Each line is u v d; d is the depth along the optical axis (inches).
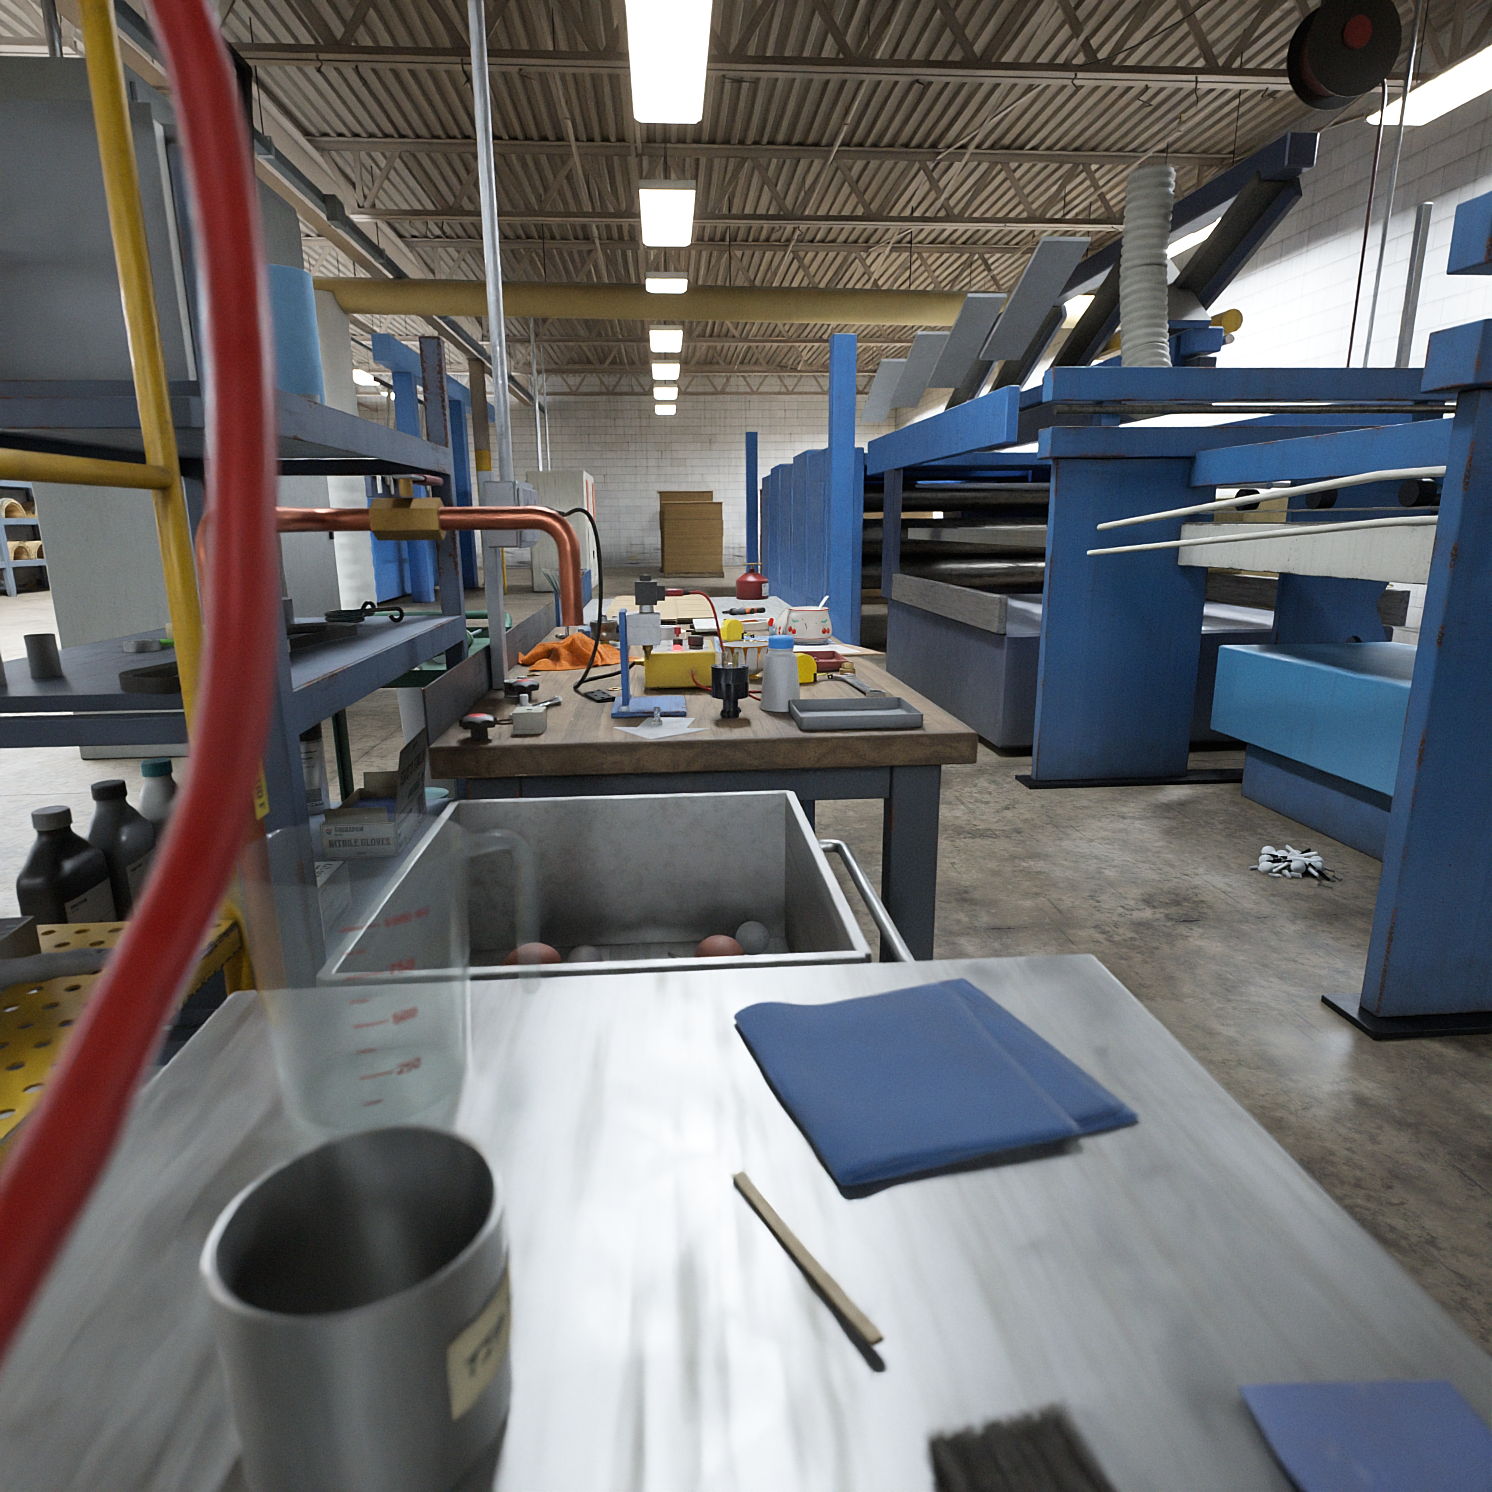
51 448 55.18
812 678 65.21
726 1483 12.49
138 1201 17.83
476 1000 25.25
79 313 40.85
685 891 48.08
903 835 52.31
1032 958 27.34
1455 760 80.87
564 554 34.61
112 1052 6.88
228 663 8.58
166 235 40.41
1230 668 157.05
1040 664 162.13
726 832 47.50
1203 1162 18.61
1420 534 107.43
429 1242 14.91
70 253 40.29
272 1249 13.61
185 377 41.75
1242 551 140.65
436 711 48.90
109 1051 6.87
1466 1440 12.62
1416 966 85.40
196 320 35.74
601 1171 18.53
